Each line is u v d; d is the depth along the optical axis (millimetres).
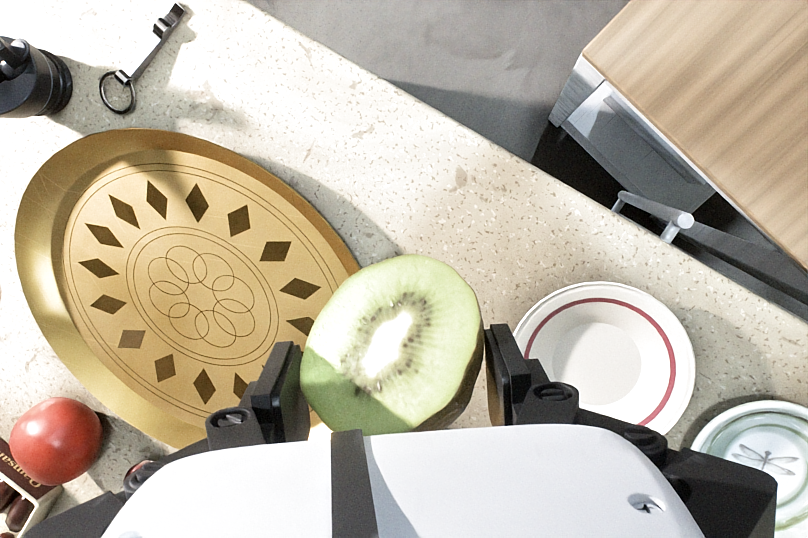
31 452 475
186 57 465
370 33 1323
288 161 461
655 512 102
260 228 469
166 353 500
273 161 464
